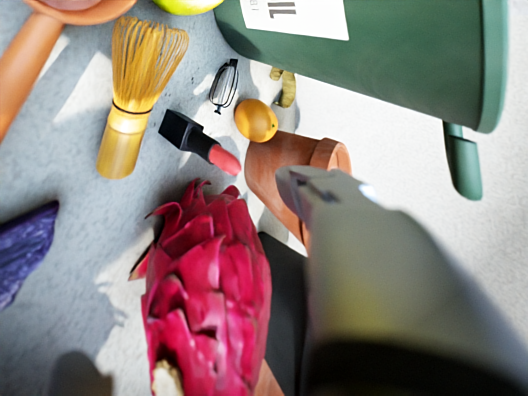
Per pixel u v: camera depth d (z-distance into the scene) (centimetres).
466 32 10.1
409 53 12.1
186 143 17.1
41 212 12.4
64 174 14.3
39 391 12.8
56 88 14.3
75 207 14.7
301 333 19.8
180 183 20.8
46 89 14.0
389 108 31.6
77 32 15.4
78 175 14.9
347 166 26.9
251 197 28.5
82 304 14.6
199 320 11.9
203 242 14.1
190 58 22.7
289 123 37.5
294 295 21.8
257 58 25.0
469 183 12.3
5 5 12.8
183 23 22.3
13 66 8.7
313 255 5.4
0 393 11.7
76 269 14.5
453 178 12.9
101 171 14.0
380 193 29.8
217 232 15.2
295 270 23.7
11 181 12.5
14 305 12.3
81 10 15.2
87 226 15.1
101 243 15.6
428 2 10.8
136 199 17.7
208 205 17.1
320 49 16.5
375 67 14.1
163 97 20.1
